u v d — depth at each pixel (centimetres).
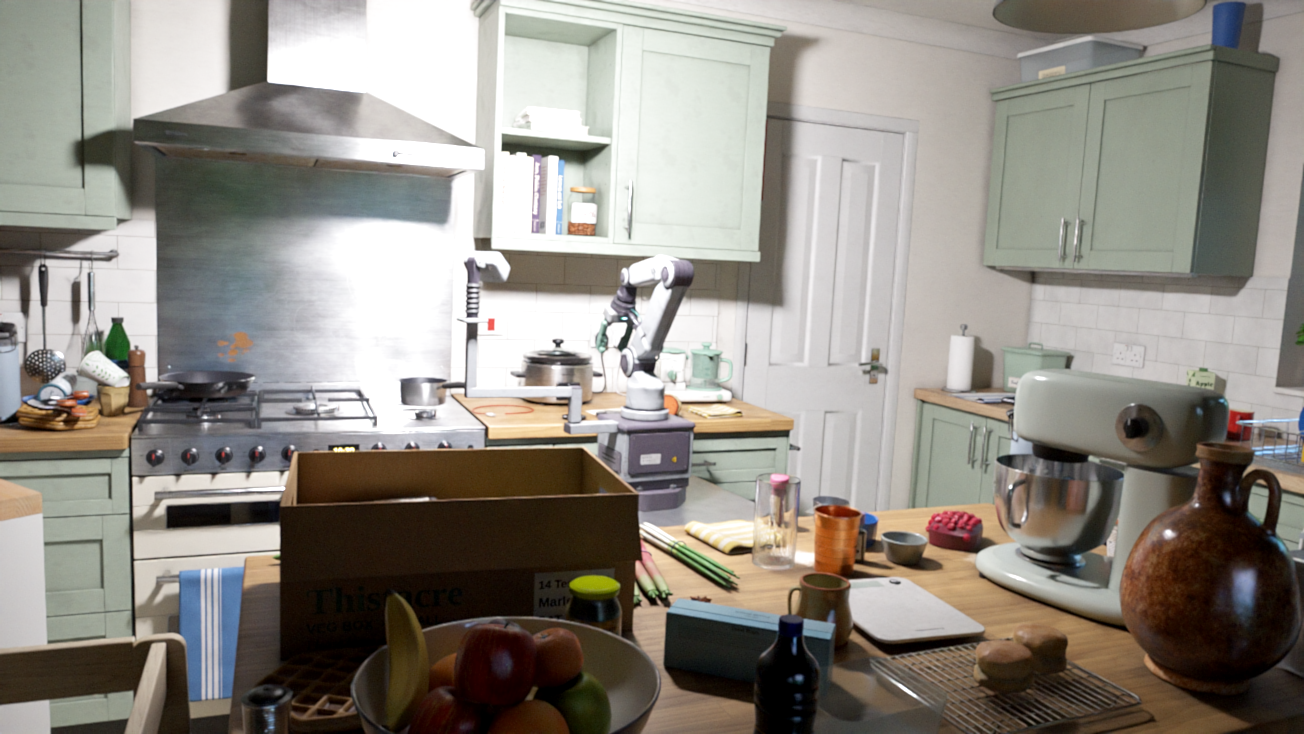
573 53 319.4
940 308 395.8
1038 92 369.0
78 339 273.8
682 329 349.5
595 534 117.2
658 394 232.2
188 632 234.2
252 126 243.5
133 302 278.2
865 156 374.0
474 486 143.8
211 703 244.7
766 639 108.4
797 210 365.4
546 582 118.4
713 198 314.7
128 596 234.3
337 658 107.8
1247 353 321.1
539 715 80.6
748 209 319.4
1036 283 411.7
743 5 342.8
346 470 137.3
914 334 392.2
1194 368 340.0
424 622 114.0
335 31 268.7
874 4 352.2
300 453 135.0
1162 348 352.5
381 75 298.2
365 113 264.0
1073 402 142.1
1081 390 141.1
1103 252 340.3
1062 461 146.8
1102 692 107.5
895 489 398.5
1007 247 386.5
